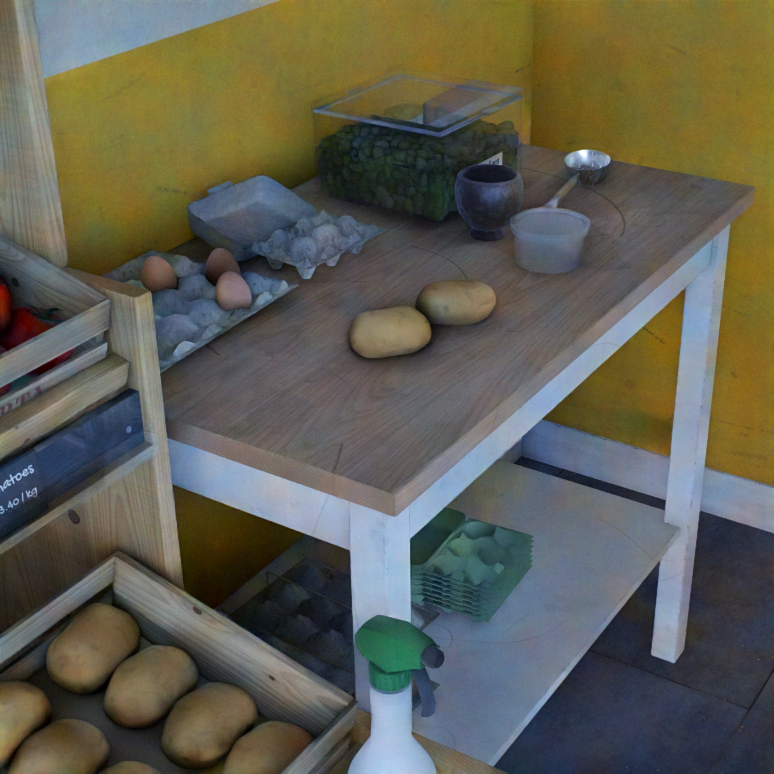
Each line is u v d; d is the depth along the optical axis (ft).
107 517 4.562
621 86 8.129
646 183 6.517
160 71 5.609
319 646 5.701
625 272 5.591
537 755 7.061
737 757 7.013
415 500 4.529
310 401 4.675
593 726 7.244
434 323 5.129
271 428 4.517
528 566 6.819
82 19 5.170
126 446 4.210
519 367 4.868
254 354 4.996
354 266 5.694
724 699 7.407
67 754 3.924
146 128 5.624
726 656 7.725
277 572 6.979
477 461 4.863
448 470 4.424
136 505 4.445
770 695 7.426
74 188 5.361
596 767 6.975
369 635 3.647
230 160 6.142
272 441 4.442
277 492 4.595
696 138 8.000
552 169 6.713
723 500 8.906
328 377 4.827
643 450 9.098
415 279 5.565
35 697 4.116
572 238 5.922
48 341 3.873
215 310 5.157
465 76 7.738
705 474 8.901
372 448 4.392
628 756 7.040
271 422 4.552
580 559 7.030
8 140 4.057
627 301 5.403
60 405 3.954
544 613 6.641
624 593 6.769
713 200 6.303
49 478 3.951
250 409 4.633
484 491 7.616
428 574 6.528
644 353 8.809
